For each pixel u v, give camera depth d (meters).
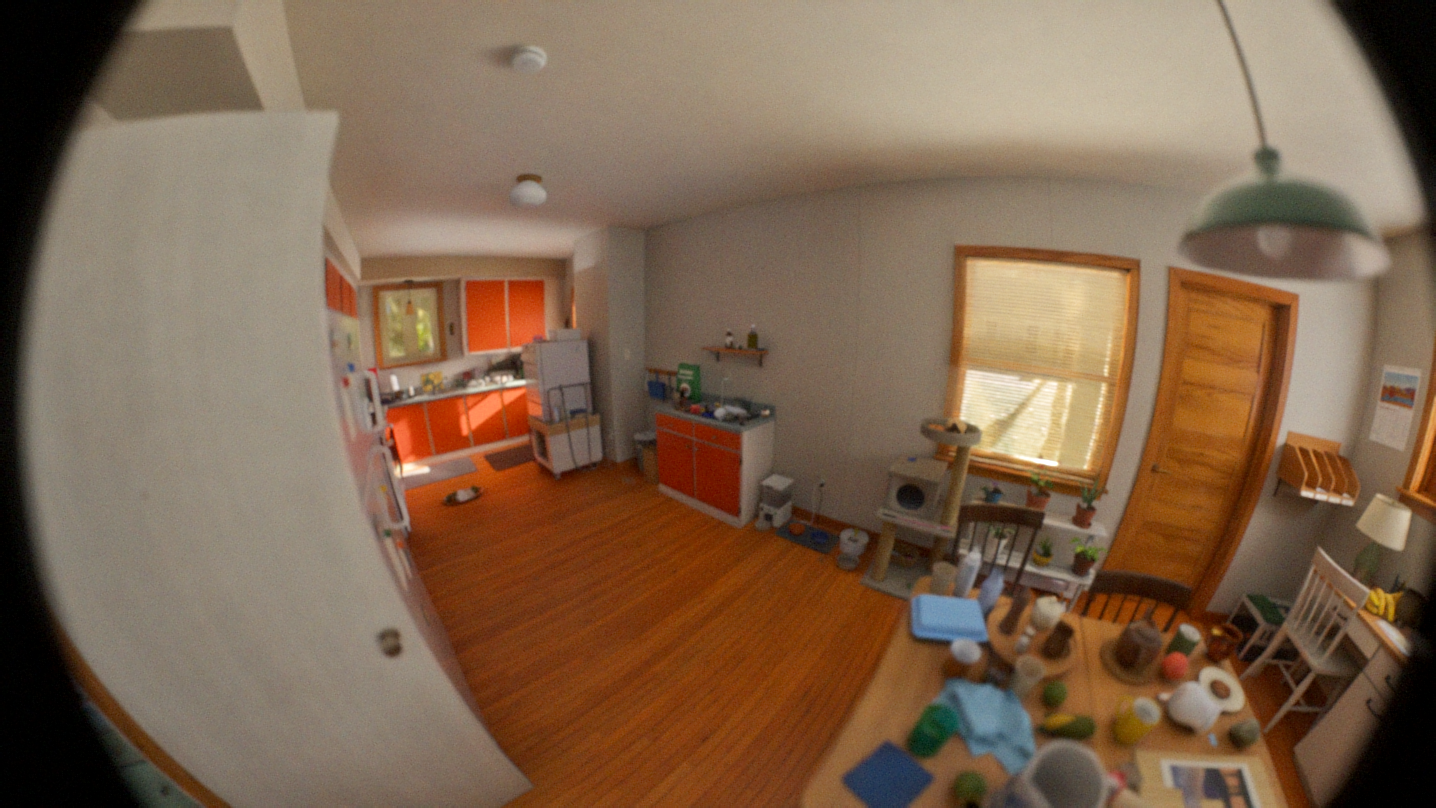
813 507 2.665
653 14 0.672
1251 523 0.696
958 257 1.776
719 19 0.712
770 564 2.263
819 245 2.344
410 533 2.127
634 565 2.204
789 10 0.663
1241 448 0.801
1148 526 1.251
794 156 1.729
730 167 1.916
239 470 0.250
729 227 2.795
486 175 1.611
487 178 1.655
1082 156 1.009
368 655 0.422
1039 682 0.560
